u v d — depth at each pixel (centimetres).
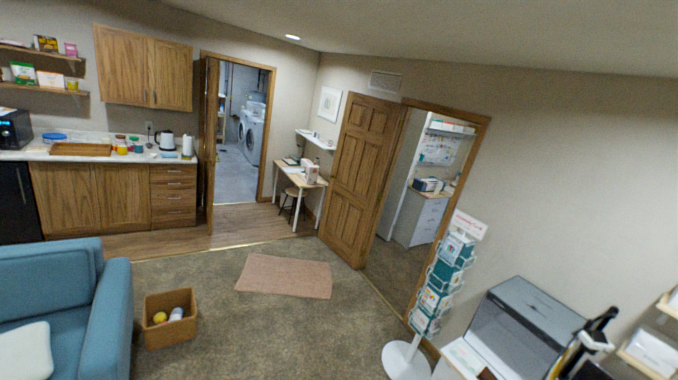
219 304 242.4
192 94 327.8
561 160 160.7
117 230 298.6
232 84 677.7
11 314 148.2
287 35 293.1
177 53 280.0
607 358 146.4
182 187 310.8
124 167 273.0
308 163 356.9
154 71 275.6
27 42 243.5
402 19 133.3
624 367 141.1
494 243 194.3
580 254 154.6
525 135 176.1
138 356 188.8
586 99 150.6
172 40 296.8
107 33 246.6
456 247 176.5
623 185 139.6
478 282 205.0
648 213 132.7
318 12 159.4
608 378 140.9
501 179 189.2
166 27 289.7
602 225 146.6
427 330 201.3
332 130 369.8
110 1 260.1
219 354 202.0
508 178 185.4
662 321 129.6
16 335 136.7
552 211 165.1
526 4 85.1
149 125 317.0
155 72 276.9
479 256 203.8
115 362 132.4
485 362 157.0
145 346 195.9
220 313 234.2
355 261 325.2
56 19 247.0
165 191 302.9
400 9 118.8
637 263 136.2
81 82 272.6
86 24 258.1
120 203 284.9
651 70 121.1
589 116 149.8
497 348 167.5
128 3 267.1
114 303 157.6
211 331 217.3
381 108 276.0
